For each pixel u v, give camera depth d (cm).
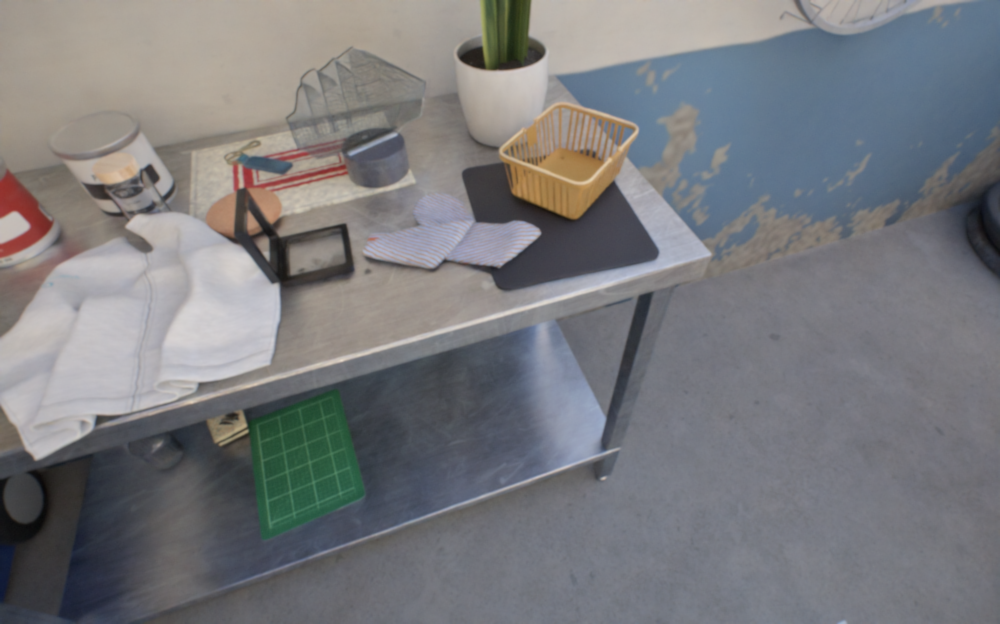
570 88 106.3
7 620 82.9
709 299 172.8
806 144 144.7
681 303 171.8
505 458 116.1
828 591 114.4
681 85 115.3
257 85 86.0
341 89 67.7
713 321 166.4
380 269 65.8
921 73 139.3
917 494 128.3
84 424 51.5
